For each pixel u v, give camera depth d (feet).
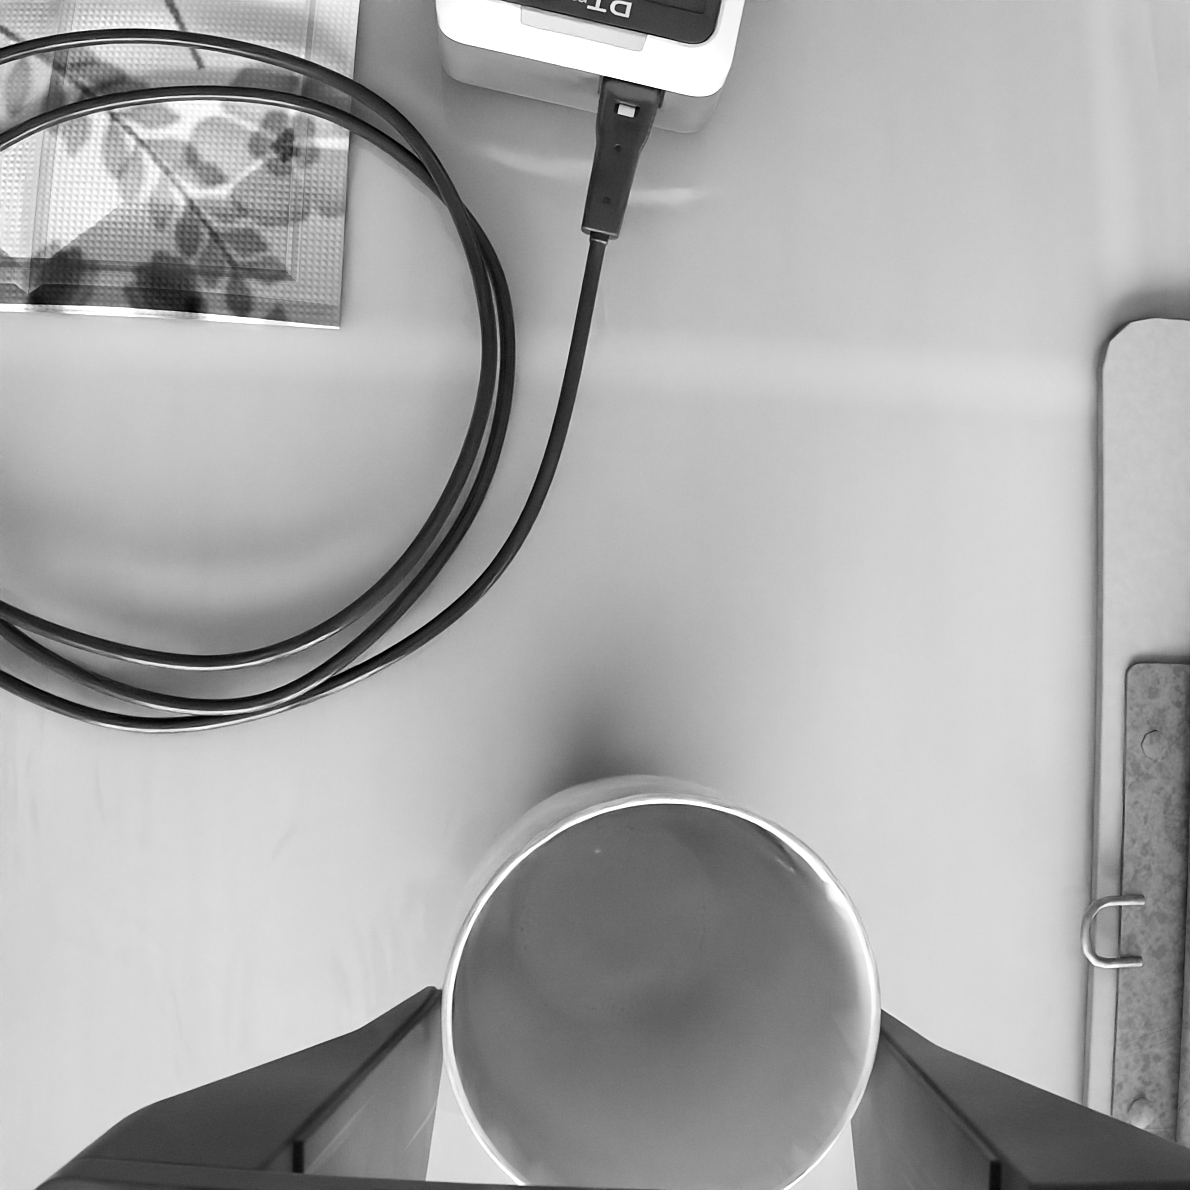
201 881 0.791
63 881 0.785
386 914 0.798
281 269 0.819
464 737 0.810
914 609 0.836
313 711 0.805
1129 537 0.839
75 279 0.810
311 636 0.772
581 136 0.846
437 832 0.804
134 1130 0.406
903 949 0.818
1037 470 0.850
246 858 0.794
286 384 0.820
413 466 0.821
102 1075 0.777
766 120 0.856
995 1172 0.399
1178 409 0.849
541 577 0.821
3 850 0.784
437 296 0.831
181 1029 0.783
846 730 0.827
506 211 0.839
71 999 0.780
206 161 0.822
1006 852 0.828
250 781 0.798
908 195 0.859
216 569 0.807
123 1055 0.779
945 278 0.856
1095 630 0.844
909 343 0.850
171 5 0.829
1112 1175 0.379
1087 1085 0.810
